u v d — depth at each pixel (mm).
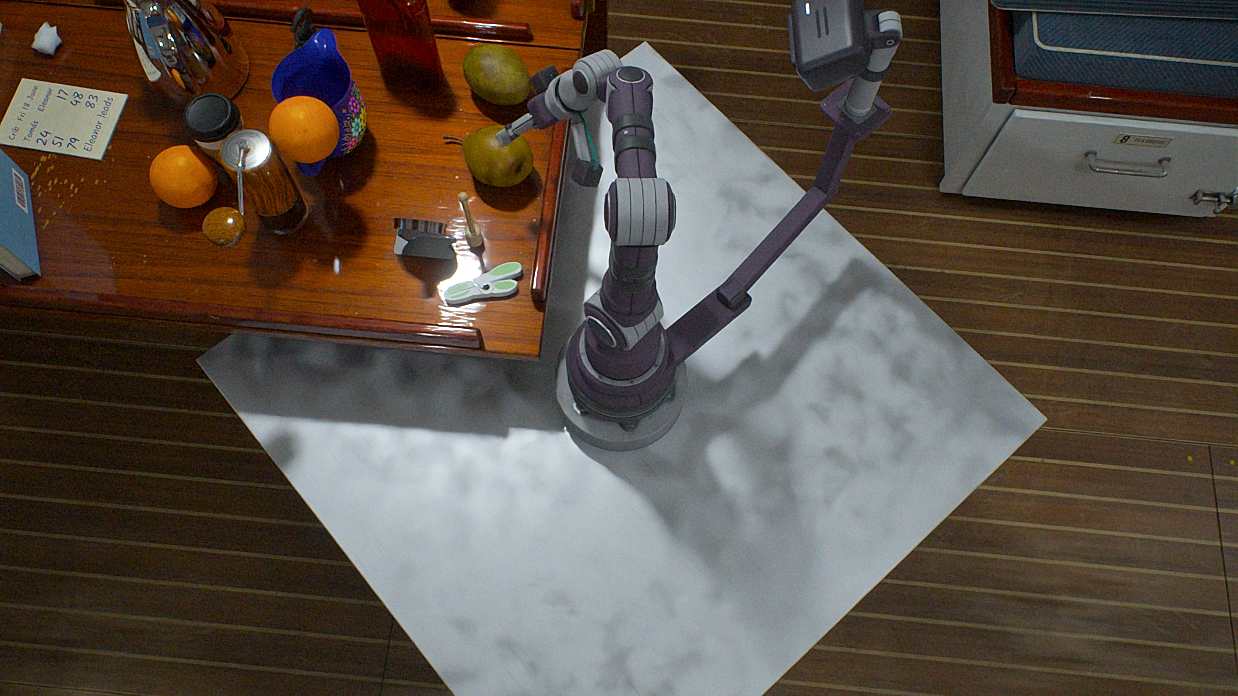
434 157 1278
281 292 1206
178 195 1190
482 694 1153
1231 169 1900
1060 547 1858
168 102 1283
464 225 1244
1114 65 1728
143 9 1119
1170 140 1831
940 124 2190
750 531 1228
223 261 1220
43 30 1310
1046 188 2020
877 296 1347
